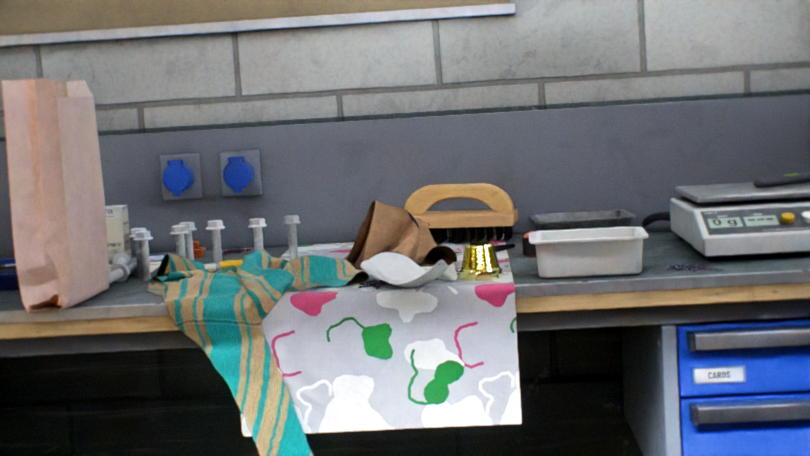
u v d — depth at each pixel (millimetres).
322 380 1931
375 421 1936
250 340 1923
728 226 2037
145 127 2616
